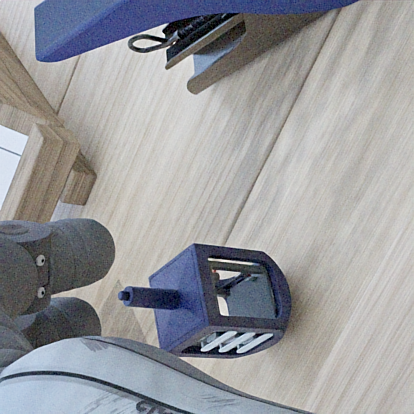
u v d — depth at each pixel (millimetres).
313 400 279
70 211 456
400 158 294
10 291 219
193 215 376
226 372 348
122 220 418
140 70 421
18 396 149
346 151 313
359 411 264
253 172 350
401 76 298
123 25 319
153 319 389
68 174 434
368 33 312
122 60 435
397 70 300
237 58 349
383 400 258
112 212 425
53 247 240
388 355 258
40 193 433
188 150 385
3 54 517
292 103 339
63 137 427
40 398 147
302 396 315
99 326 267
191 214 378
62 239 242
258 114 352
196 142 381
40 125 428
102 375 146
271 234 338
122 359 149
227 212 359
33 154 424
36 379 150
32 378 150
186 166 384
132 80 426
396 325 257
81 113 459
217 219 364
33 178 428
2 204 443
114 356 150
